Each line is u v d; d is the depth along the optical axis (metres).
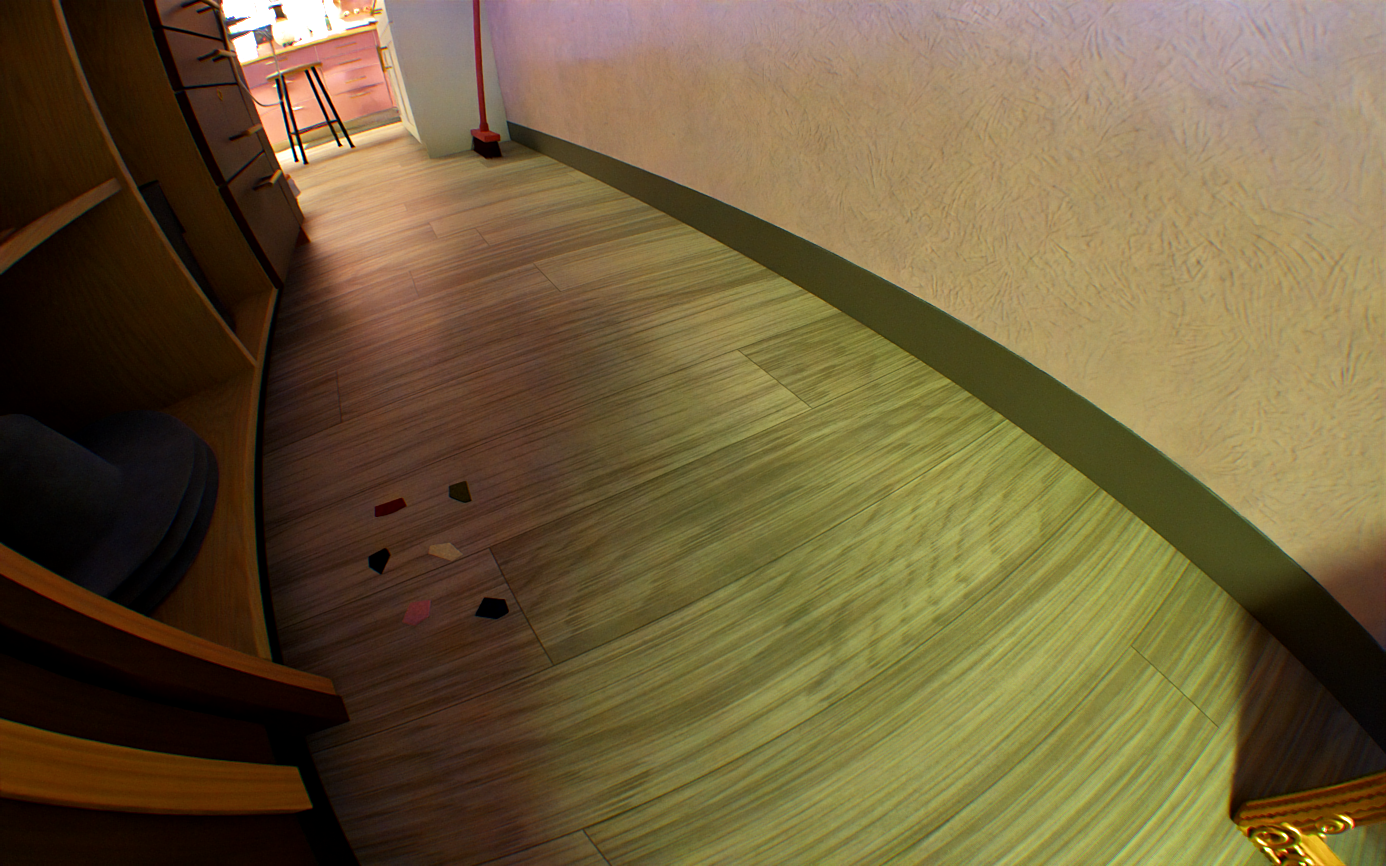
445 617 0.400
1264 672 0.289
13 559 0.105
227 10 1.948
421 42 1.303
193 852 0.096
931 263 0.567
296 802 0.184
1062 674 0.341
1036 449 0.540
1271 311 0.264
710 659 0.379
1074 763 0.275
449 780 0.286
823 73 0.521
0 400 0.292
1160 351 0.373
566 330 0.726
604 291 0.806
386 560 0.438
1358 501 0.228
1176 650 0.335
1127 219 0.342
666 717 0.340
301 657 0.352
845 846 0.251
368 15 2.674
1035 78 0.331
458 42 1.374
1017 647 0.367
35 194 0.222
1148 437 0.418
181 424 0.398
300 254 1.045
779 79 0.583
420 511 0.488
